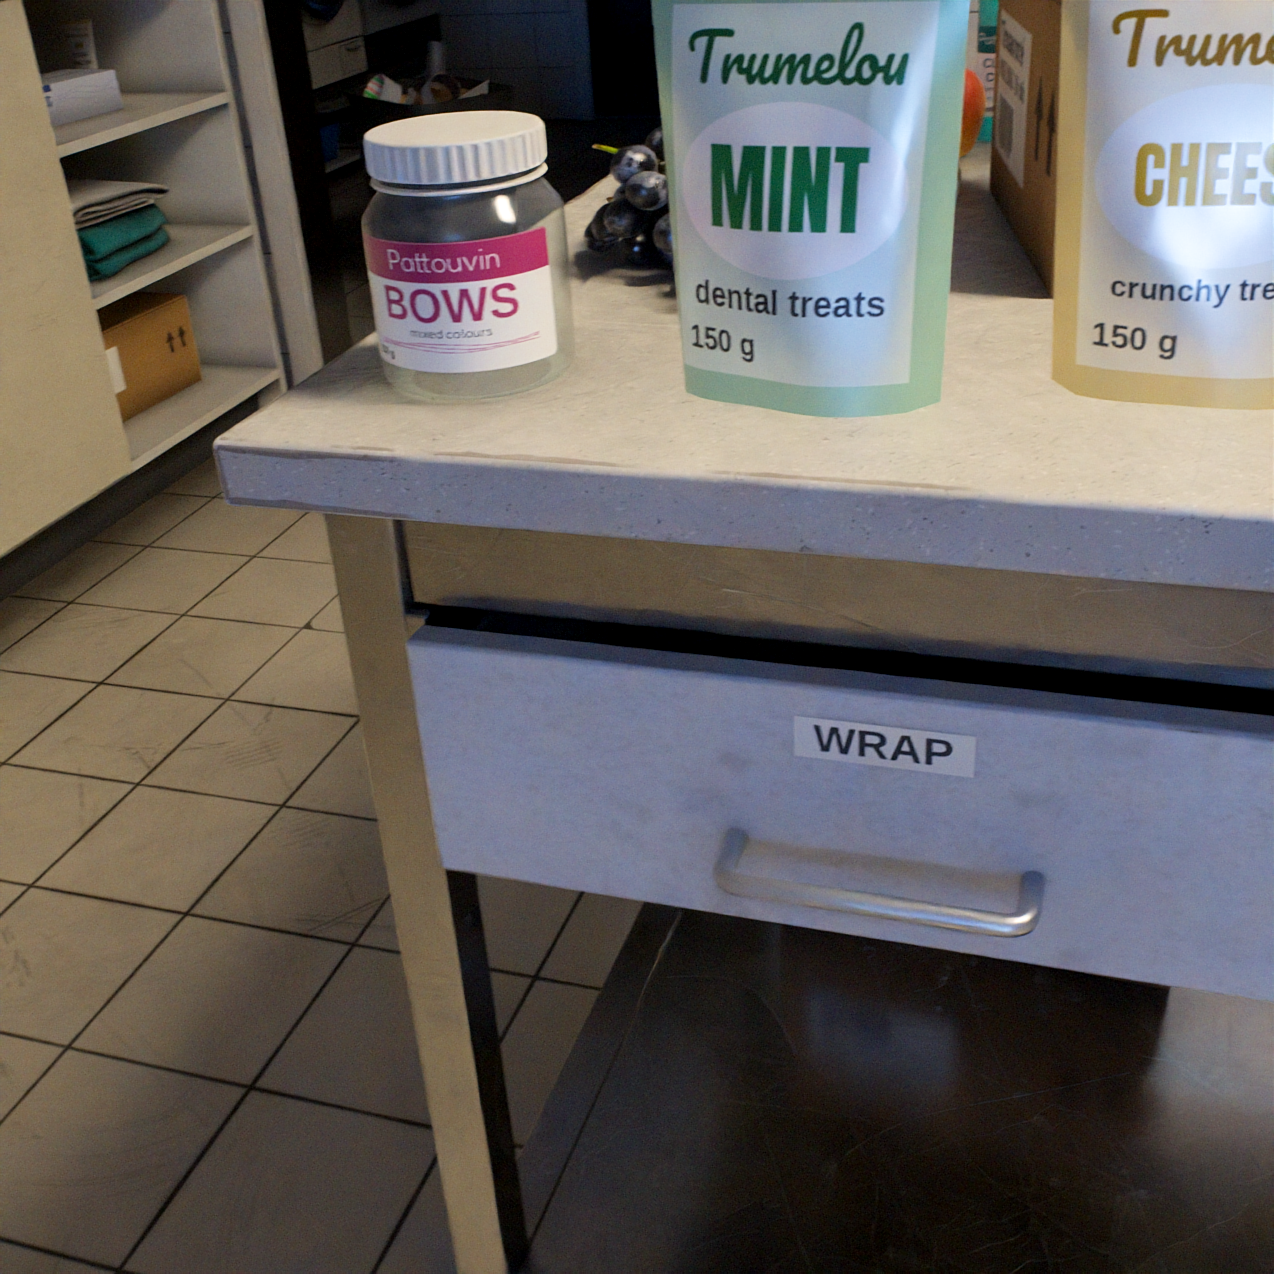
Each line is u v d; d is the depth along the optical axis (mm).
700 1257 913
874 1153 975
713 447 594
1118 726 578
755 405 632
